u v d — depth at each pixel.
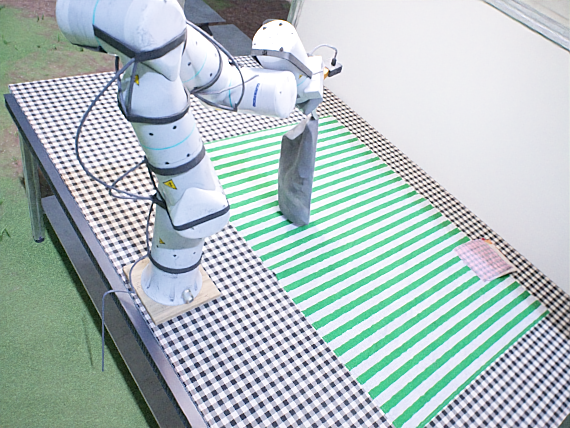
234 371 1.171
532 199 1.690
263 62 1.025
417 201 1.848
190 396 1.103
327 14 2.190
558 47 1.494
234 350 1.211
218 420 1.078
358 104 2.194
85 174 1.514
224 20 4.511
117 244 1.353
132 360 1.734
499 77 1.663
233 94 1.034
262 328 1.277
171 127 0.792
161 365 1.139
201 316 1.257
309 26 2.298
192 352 1.179
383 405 1.204
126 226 1.407
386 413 1.191
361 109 2.189
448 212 1.850
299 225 1.591
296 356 1.243
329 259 1.516
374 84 2.092
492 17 1.626
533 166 1.656
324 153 1.921
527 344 1.470
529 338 1.490
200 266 1.350
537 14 1.479
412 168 2.005
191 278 1.224
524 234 1.748
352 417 1.162
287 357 1.234
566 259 1.654
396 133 2.073
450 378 1.311
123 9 0.660
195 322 1.240
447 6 1.739
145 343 1.168
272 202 1.638
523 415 1.286
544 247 1.703
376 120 2.139
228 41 4.226
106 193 1.479
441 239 1.723
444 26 1.769
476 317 1.496
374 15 1.994
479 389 1.310
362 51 2.094
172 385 1.111
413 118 1.985
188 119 0.818
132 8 0.656
